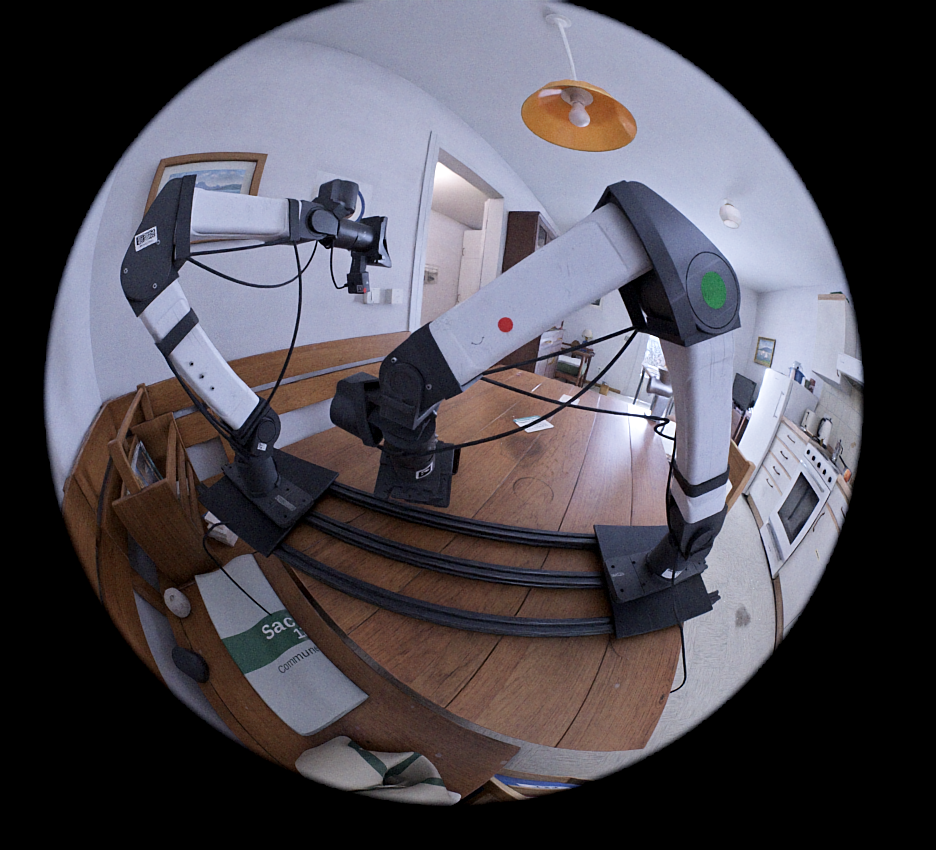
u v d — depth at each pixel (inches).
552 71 15.27
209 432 23.48
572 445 23.84
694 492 6.19
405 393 8.15
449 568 10.48
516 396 35.07
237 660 5.97
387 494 12.79
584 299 6.02
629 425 29.52
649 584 7.96
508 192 67.95
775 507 23.98
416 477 11.81
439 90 26.89
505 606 9.17
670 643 4.85
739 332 80.54
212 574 12.21
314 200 11.36
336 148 24.29
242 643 7.87
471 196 97.30
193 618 7.00
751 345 75.55
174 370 5.51
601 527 12.69
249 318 26.54
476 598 9.59
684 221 3.49
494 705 4.36
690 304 4.25
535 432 25.81
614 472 19.71
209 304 20.79
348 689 8.04
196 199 4.00
